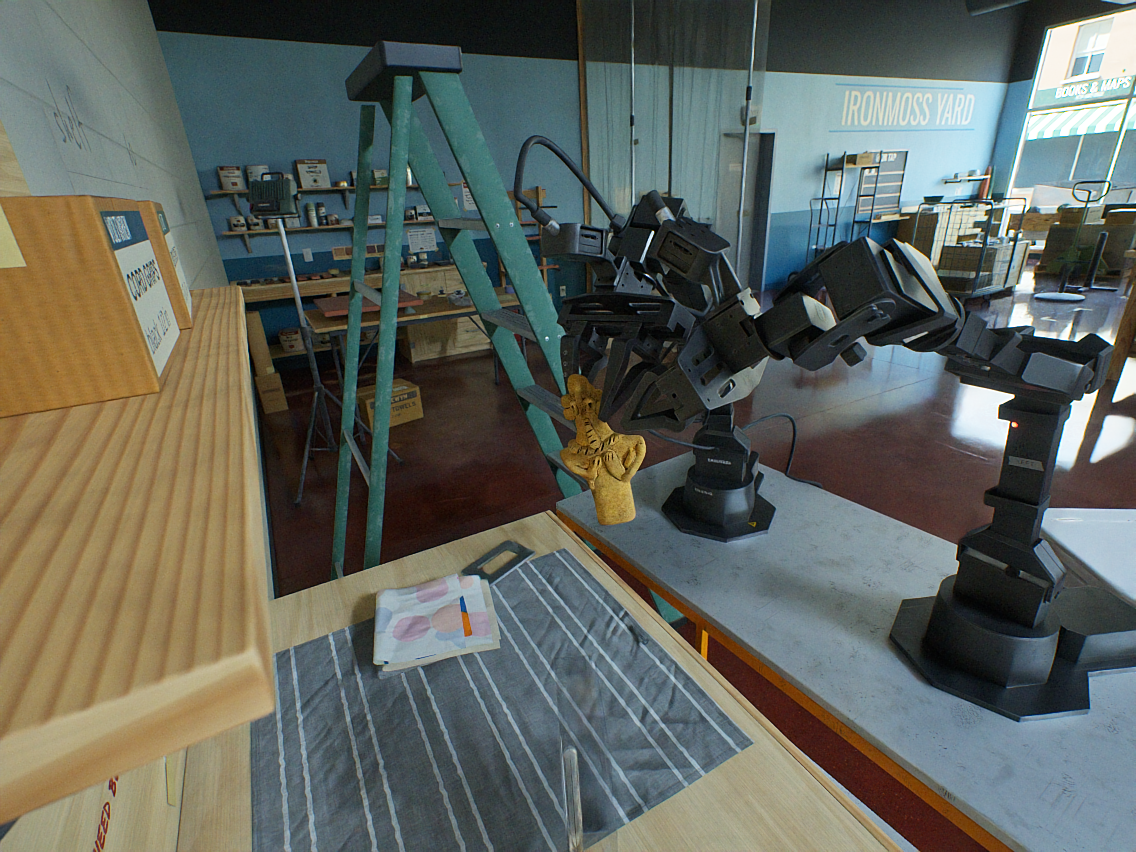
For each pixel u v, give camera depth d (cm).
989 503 66.8
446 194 163.2
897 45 807.1
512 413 413.9
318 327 339.1
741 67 696.1
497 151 587.3
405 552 256.3
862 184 857.5
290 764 62.8
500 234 133.5
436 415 417.9
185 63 451.9
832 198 811.8
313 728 66.9
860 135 828.0
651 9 619.0
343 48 497.5
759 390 433.6
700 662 73.2
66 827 38.0
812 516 107.8
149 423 26.6
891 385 429.1
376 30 505.0
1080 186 1031.0
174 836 55.8
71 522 18.3
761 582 90.7
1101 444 322.1
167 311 39.6
